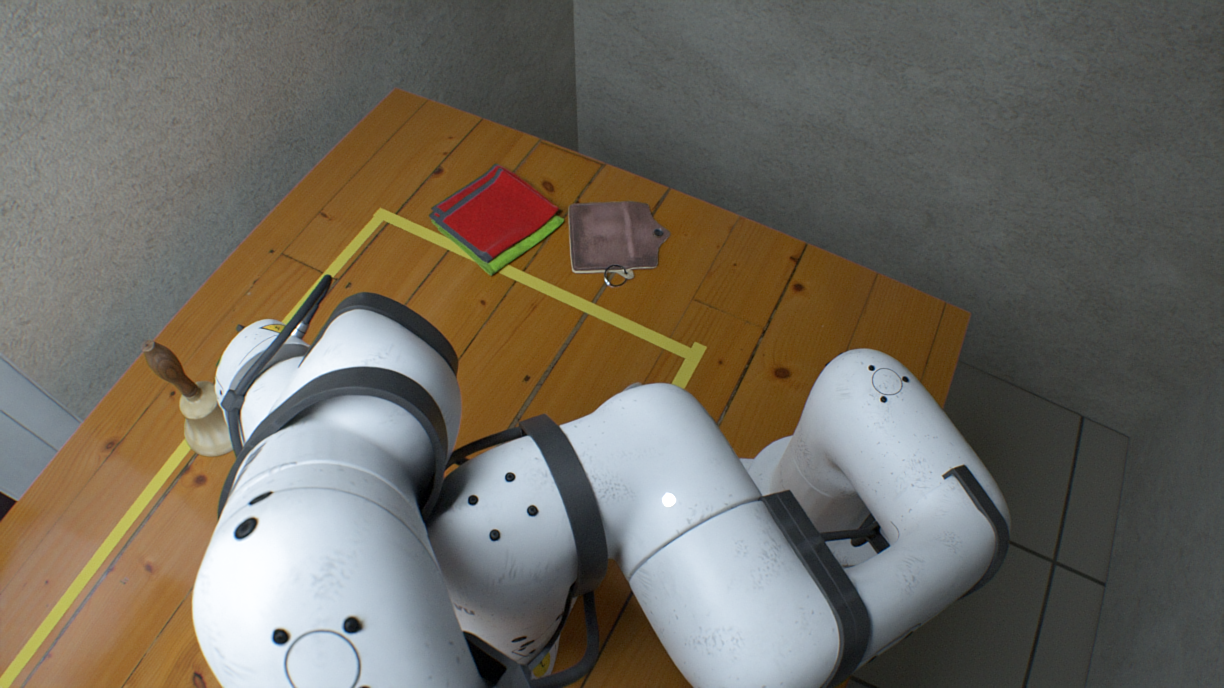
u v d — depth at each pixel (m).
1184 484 1.428
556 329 0.832
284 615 0.189
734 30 1.446
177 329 0.825
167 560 0.687
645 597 0.344
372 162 0.962
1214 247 1.268
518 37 1.430
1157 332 1.492
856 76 1.397
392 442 0.312
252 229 0.993
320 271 0.869
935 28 1.237
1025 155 1.343
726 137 1.686
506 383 0.797
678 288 0.864
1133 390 1.656
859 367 0.487
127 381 0.789
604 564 0.346
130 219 0.793
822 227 1.766
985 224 1.519
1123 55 1.098
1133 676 1.311
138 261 0.829
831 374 0.501
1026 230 1.476
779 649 0.311
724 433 0.772
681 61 1.571
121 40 0.686
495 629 0.356
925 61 1.298
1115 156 1.244
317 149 1.048
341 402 0.306
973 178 1.446
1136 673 1.306
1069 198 1.363
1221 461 1.323
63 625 0.648
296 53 0.926
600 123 1.839
